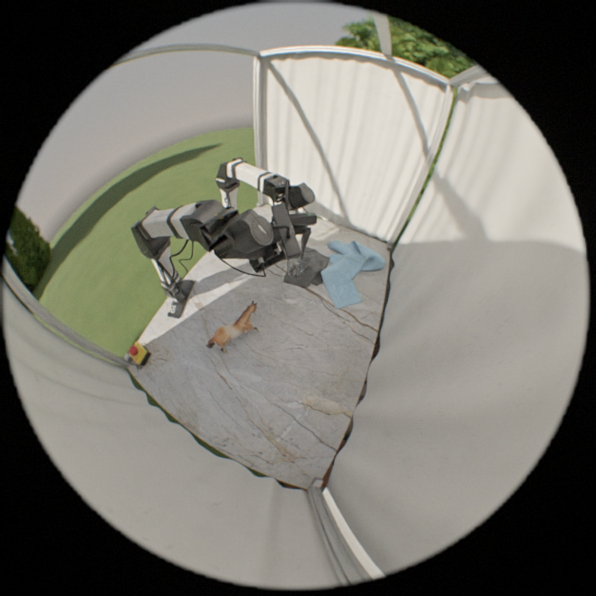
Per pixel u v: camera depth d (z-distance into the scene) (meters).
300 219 0.459
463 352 0.206
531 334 0.074
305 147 0.740
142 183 3.667
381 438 0.310
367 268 0.843
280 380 0.574
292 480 0.379
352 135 0.598
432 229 0.484
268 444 0.451
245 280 0.788
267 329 0.672
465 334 0.211
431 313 0.372
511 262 0.127
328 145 0.693
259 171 0.501
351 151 0.664
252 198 2.632
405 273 0.657
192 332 0.640
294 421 0.500
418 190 0.631
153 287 1.637
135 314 1.442
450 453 0.116
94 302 1.440
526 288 0.092
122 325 1.353
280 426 0.488
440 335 0.283
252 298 0.741
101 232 2.318
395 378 0.407
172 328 0.640
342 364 0.613
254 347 0.632
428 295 0.405
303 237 0.545
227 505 0.173
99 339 1.208
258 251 0.382
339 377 0.587
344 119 0.540
